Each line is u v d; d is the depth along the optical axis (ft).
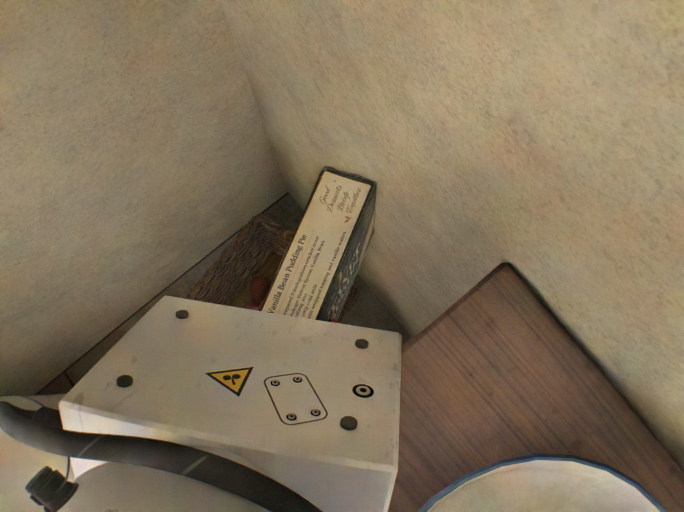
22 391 3.768
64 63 1.719
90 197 2.489
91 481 0.394
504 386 1.310
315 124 2.131
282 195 4.340
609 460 1.258
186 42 2.079
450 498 1.143
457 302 1.374
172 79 2.214
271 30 1.736
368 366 0.659
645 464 1.252
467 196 1.348
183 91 2.339
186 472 0.375
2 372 3.276
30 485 0.372
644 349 1.061
